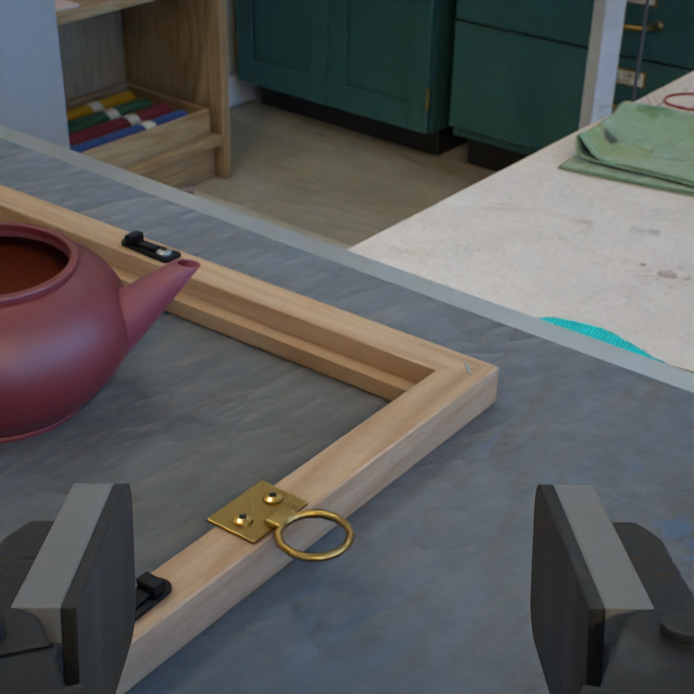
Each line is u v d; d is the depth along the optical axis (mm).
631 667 125
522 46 2744
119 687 307
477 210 956
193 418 414
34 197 524
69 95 2896
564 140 1079
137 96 2965
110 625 159
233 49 3286
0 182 574
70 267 393
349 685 314
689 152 1040
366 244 903
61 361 379
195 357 446
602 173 1009
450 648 326
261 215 2762
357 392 428
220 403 421
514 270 871
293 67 3160
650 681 123
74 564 148
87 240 494
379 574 349
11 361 372
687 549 361
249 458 395
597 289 849
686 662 126
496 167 2985
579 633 144
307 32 3091
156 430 407
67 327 381
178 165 2842
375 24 2957
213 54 2802
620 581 144
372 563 353
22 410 380
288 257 515
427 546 360
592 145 1027
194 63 2848
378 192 2877
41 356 375
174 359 445
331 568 351
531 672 319
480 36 2799
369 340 429
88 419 412
